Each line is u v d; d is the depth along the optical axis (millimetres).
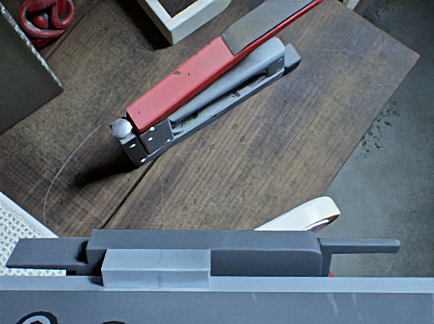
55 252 113
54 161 479
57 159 479
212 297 100
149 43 500
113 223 468
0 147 482
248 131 483
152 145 432
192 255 105
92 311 97
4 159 480
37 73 431
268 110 487
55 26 477
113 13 506
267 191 473
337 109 487
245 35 350
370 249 115
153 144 431
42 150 481
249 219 468
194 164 478
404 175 1363
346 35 500
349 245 115
